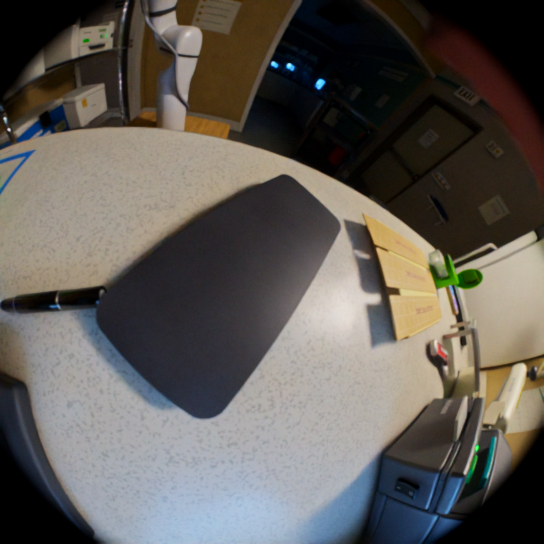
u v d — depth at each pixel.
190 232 0.084
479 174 0.671
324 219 0.138
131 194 0.096
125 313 0.057
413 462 0.058
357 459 0.084
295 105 3.124
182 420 0.063
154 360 0.056
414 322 0.154
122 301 0.058
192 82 1.095
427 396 0.156
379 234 0.184
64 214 0.066
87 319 0.060
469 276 0.252
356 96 1.960
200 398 0.057
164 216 0.102
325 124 1.557
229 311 0.078
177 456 0.052
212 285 0.079
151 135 0.125
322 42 1.844
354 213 0.217
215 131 0.463
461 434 0.056
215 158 0.145
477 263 0.472
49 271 0.053
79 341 0.054
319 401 0.097
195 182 0.124
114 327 0.053
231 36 0.658
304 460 0.073
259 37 0.697
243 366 0.070
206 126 0.459
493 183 0.556
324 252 0.121
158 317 0.063
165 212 0.104
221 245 0.089
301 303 0.121
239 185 0.142
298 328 0.113
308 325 0.117
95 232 0.076
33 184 0.051
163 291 0.068
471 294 0.497
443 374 0.191
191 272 0.077
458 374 0.268
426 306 0.191
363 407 0.108
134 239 0.088
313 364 0.107
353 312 0.141
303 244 0.115
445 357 0.186
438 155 1.114
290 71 2.630
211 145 0.152
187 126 0.421
